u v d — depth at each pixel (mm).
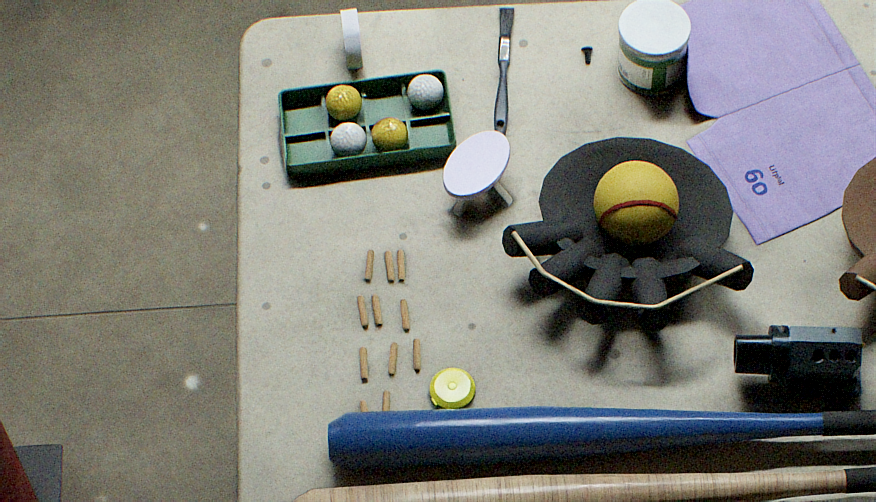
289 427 2420
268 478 2395
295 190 2544
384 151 2543
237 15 3542
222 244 3364
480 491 2327
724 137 2580
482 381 2447
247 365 2451
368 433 2351
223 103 3471
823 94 2608
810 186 2555
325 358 2455
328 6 3551
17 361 3278
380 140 2530
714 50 2632
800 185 2555
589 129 2584
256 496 2386
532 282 2426
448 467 2404
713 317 2485
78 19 3538
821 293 2500
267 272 2499
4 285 3331
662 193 2429
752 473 2364
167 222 3379
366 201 2539
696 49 2631
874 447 2423
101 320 3308
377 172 2555
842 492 2368
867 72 2627
